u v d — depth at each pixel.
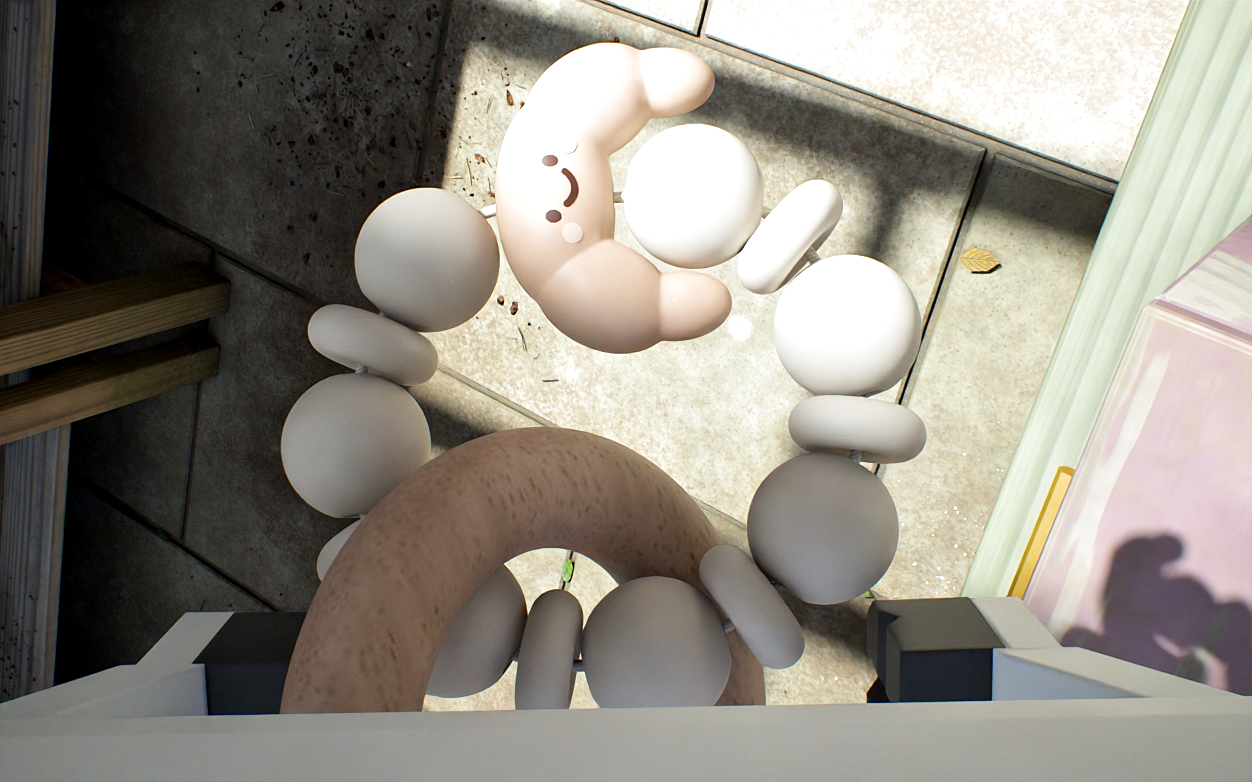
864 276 0.138
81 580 2.107
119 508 2.015
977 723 0.086
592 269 0.141
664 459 1.470
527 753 0.084
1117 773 0.080
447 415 1.619
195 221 1.777
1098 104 1.149
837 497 0.134
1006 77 1.184
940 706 0.091
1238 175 0.396
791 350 0.140
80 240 1.913
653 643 0.131
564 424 1.531
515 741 0.085
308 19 1.591
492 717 0.090
